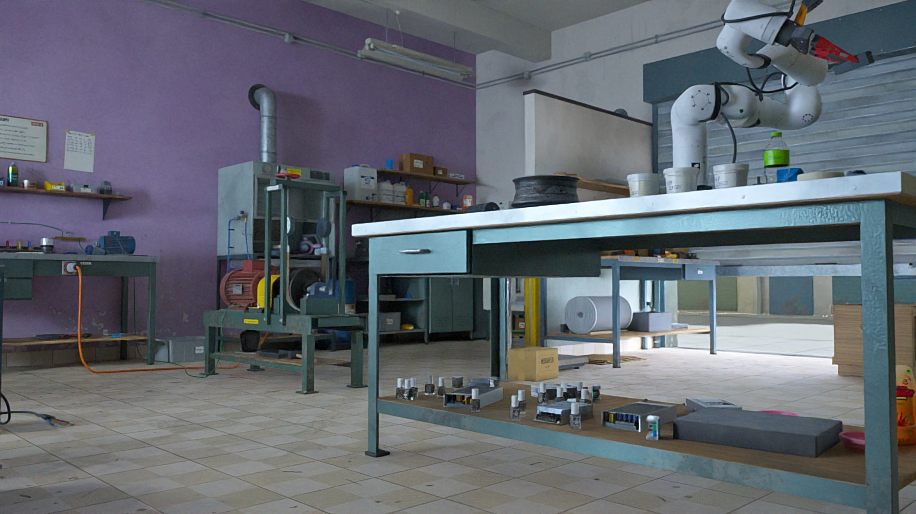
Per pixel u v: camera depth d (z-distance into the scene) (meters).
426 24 6.960
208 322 4.830
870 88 5.653
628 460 1.819
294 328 4.090
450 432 2.944
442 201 8.387
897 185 1.371
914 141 5.432
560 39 7.938
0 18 5.343
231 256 6.260
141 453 2.574
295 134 7.053
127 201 5.936
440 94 8.412
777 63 1.865
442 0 6.884
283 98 6.972
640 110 7.208
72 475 2.276
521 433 2.067
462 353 6.359
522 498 2.032
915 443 1.812
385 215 7.788
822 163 5.888
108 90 5.857
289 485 2.163
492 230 2.168
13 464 2.415
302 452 2.590
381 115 7.798
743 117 1.974
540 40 7.892
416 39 8.178
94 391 4.076
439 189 8.359
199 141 6.376
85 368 5.202
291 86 7.037
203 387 4.237
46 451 2.604
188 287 6.271
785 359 5.854
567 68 7.860
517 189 2.170
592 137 6.328
